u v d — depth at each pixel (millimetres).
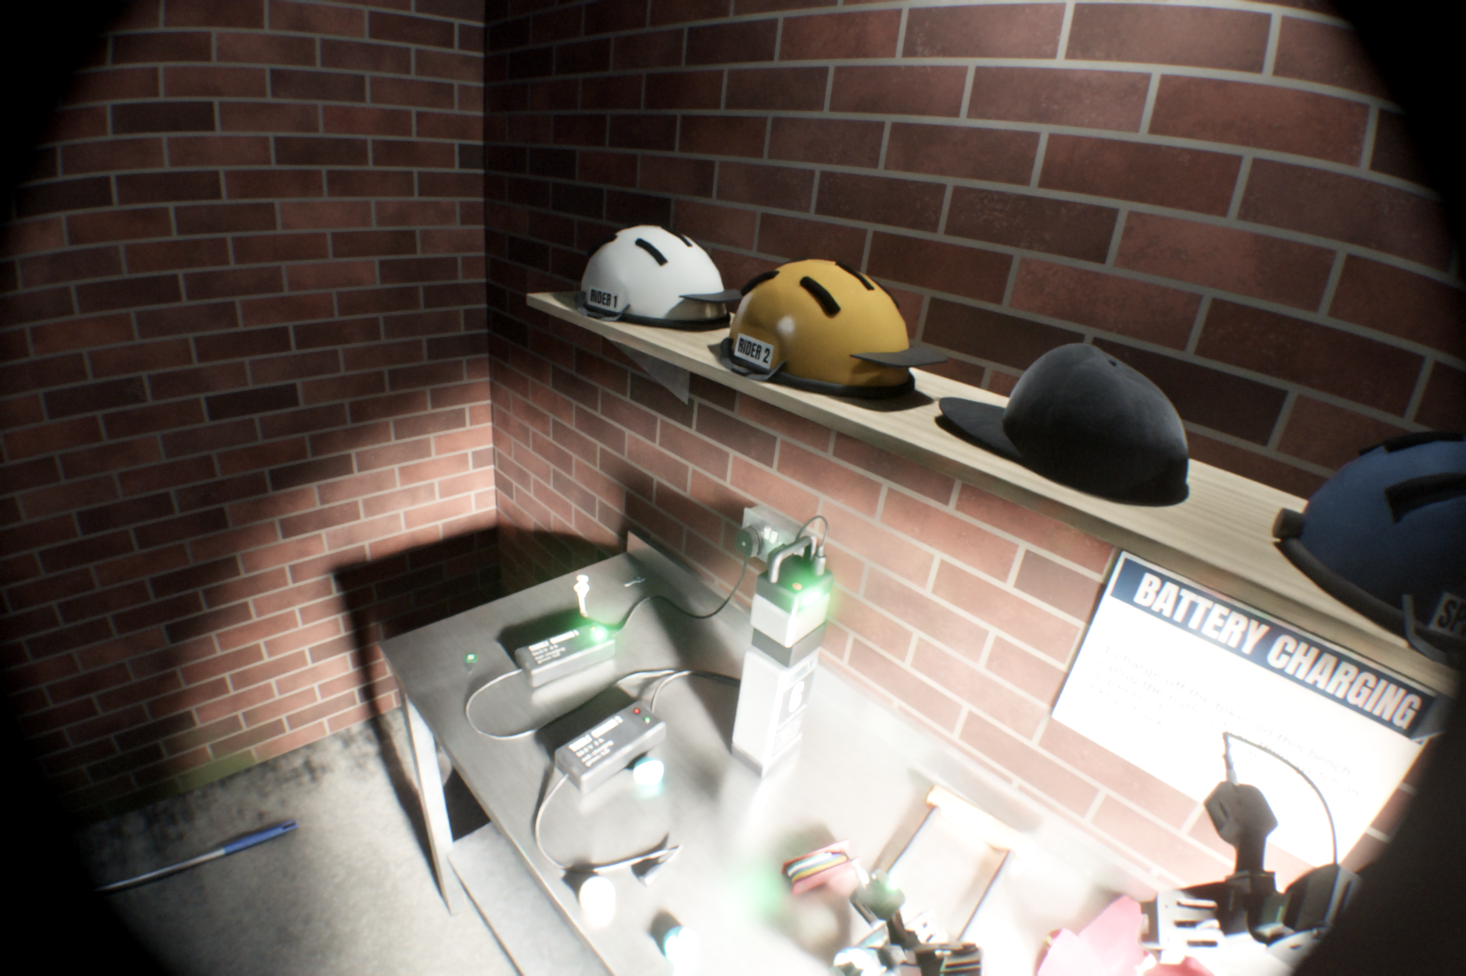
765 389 803
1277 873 711
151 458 1437
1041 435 624
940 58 819
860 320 781
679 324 1019
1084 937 788
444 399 1922
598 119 1349
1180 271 685
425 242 1719
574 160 1441
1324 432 616
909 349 813
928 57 830
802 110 991
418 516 1999
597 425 1611
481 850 1494
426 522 2025
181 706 1668
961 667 1008
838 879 880
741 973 750
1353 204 551
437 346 1849
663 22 1154
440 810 1412
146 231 1275
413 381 1838
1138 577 783
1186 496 614
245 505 1632
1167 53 637
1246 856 450
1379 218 536
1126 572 793
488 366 1981
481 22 1593
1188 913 443
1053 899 863
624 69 1258
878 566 1083
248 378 1535
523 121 1557
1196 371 696
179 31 1165
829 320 783
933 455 658
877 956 678
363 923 1507
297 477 1704
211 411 1500
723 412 1271
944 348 914
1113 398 590
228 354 1485
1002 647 949
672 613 1396
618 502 1619
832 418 739
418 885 1627
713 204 1169
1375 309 559
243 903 1482
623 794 979
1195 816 784
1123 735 833
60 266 1174
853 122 934
